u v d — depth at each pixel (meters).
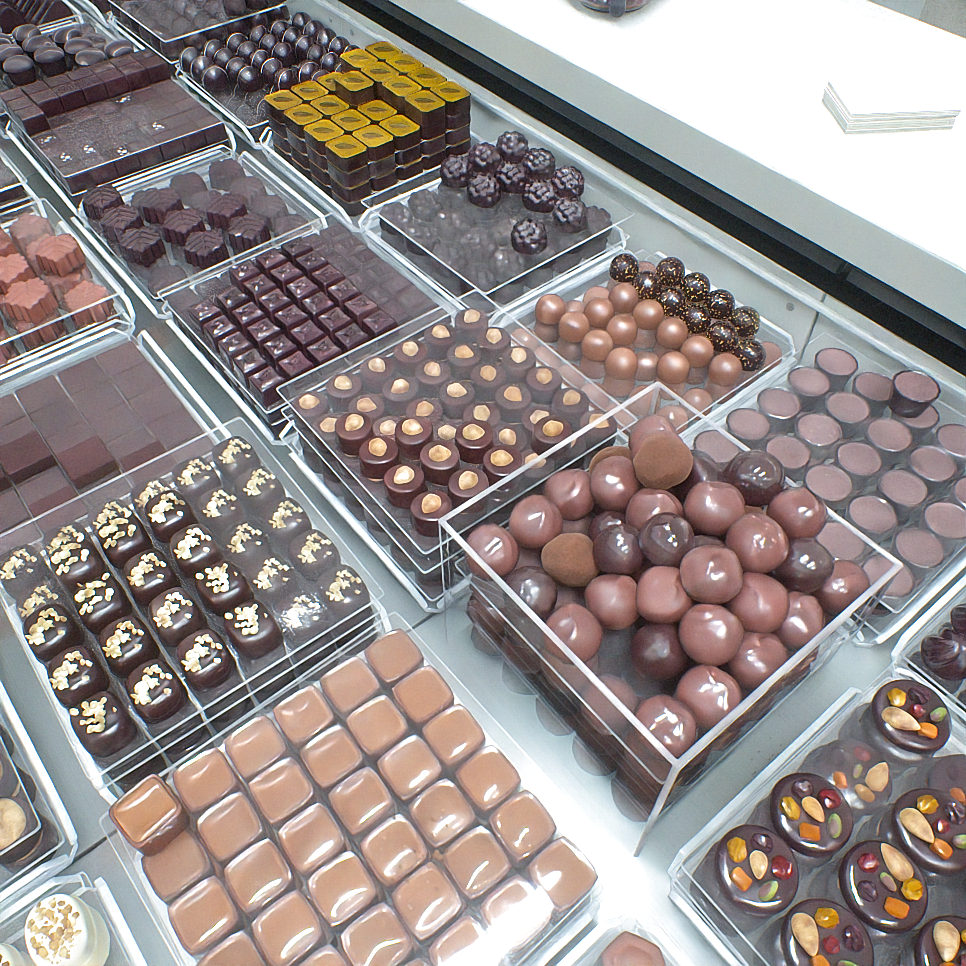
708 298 0.667
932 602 0.534
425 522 0.472
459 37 0.775
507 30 0.721
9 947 0.389
